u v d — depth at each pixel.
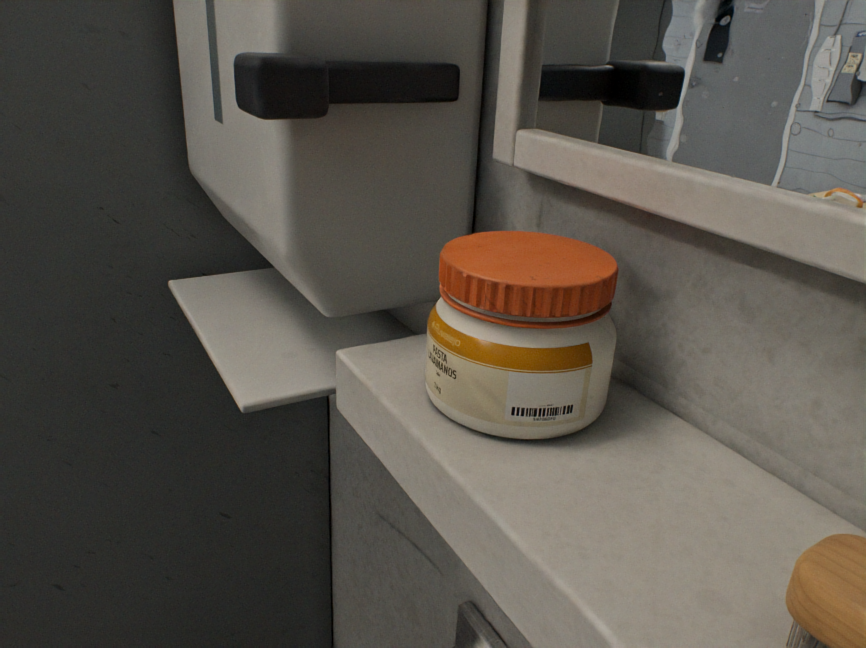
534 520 0.273
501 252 0.333
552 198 0.417
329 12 0.386
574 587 0.241
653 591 0.241
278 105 0.347
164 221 0.671
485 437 0.325
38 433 0.688
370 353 0.401
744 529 0.273
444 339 0.322
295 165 0.409
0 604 0.736
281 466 0.845
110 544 0.772
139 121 0.628
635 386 0.381
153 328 0.705
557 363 0.305
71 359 0.677
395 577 0.747
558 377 0.307
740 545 0.265
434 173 0.456
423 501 0.329
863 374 0.271
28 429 0.682
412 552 0.694
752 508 0.286
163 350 0.719
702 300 0.332
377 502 0.757
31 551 0.731
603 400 0.337
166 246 0.681
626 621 0.228
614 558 0.255
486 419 0.318
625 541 0.264
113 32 0.593
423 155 0.447
